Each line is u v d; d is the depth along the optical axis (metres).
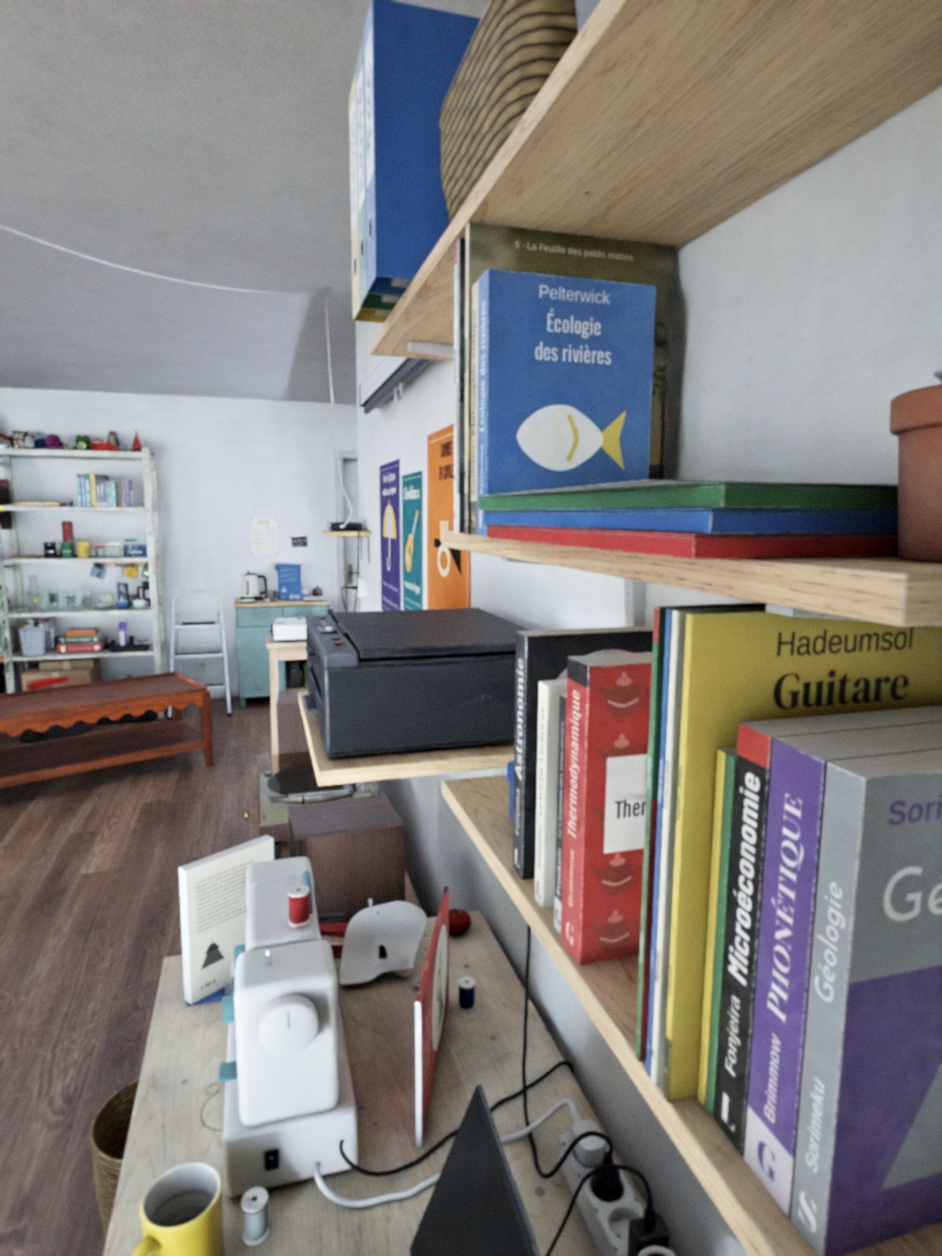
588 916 0.573
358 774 0.967
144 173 2.032
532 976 1.312
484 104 0.668
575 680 0.565
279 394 5.787
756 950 0.388
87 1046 2.183
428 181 0.934
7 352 4.318
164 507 5.979
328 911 1.501
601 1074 1.048
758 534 0.351
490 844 0.788
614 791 0.563
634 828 0.573
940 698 0.457
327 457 6.280
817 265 0.596
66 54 1.506
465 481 0.751
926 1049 0.347
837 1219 0.347
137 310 3.408
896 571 0.275
